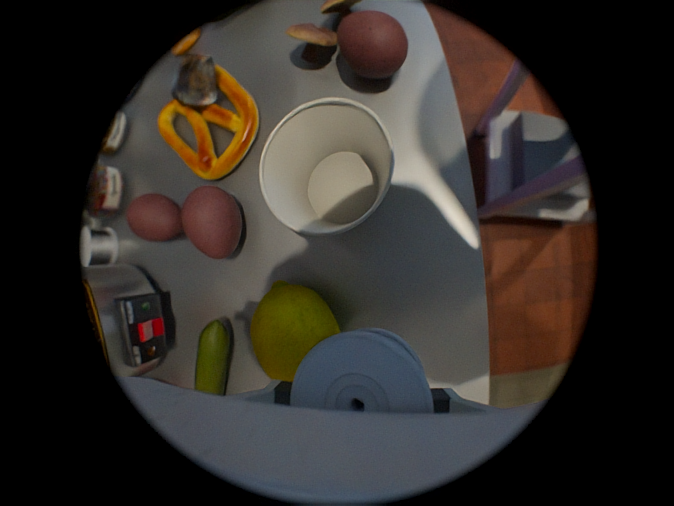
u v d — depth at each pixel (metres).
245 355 0.253
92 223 0.340
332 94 0.230
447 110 0.201
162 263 0.288
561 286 0.893
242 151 0.243
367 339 0.101
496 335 0.965
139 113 0.314
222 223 0.210
